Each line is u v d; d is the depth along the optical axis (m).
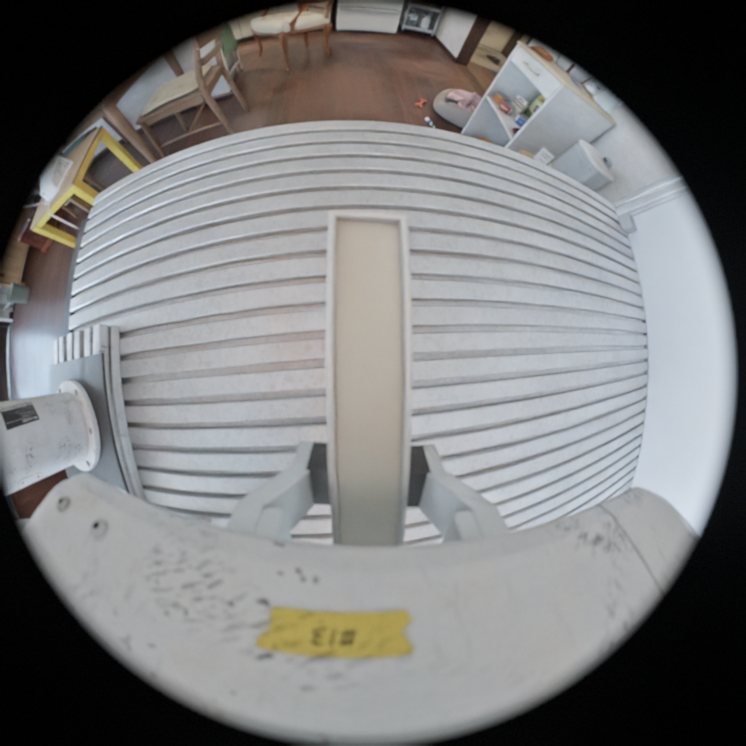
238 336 0.248
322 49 0.797
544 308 0.294
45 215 0.256
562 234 0.282
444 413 0.274
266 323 0.250
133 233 0.225
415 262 0.261
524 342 0.280
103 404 0.189
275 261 0.247
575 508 0.321
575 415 0.298
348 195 0.250
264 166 0.236
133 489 0.224
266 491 0.062
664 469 0.248
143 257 0.226
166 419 0.243
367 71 0.860
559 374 0.289
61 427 0.134
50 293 0.728
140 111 0.519
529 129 0.517
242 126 0.831
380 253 0.067
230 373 0.260
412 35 0.831
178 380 0.242
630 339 0.311
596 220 0.291
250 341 0.261
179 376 0.253
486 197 0.266
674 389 0.246
